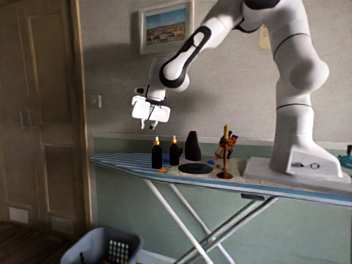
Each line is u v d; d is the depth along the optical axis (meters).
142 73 1.041
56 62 1.272
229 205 0.959
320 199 0.456
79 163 1.295
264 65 0.832
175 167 0.690
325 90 0.770
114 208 1.226
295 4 0.540
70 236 1.412
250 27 0.648
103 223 1.276
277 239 0.900
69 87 1.245
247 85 0.865
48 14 1.241
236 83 0.880
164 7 0.935
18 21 1.330
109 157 0.859
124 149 1.143
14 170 1.567
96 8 1.095
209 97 0.930
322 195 0.458
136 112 0.666
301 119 0.556
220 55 0.890
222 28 0.605
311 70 0.475
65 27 1.196
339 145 0.770
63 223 1.414
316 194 0.462
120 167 0.704
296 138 0.566
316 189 0.481
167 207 0.721
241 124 0.894
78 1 1.132
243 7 0.580
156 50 0.974
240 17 0.611
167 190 1.073
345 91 0.750
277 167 0.602
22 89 1.403
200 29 0.576
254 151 0.887
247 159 0.823
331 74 0.758
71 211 1.394
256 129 0.873
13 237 1.460
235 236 0.968
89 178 1.269
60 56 1.254
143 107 0.685
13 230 1.547
